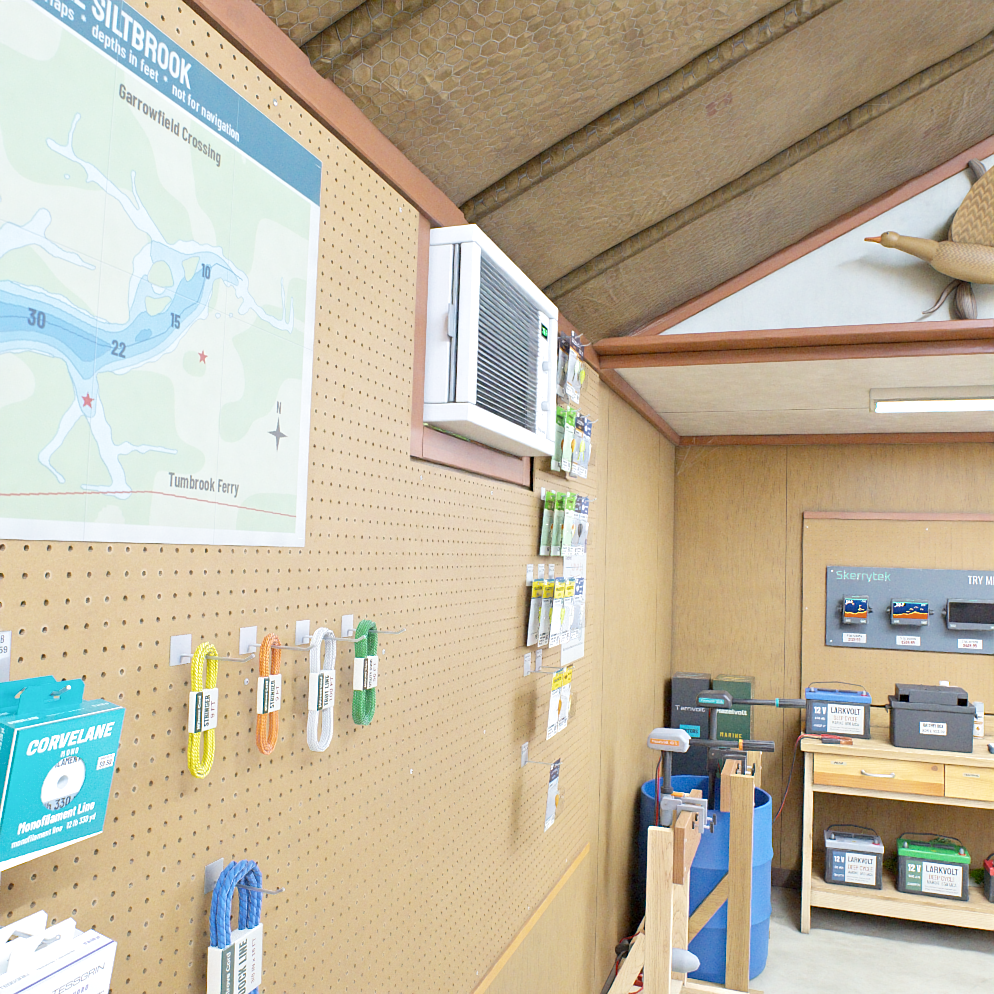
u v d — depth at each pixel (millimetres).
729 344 2718
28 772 650
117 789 873
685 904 3380
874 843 3969
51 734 665
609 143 1752
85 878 831
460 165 1580
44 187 778
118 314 868
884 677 4397
